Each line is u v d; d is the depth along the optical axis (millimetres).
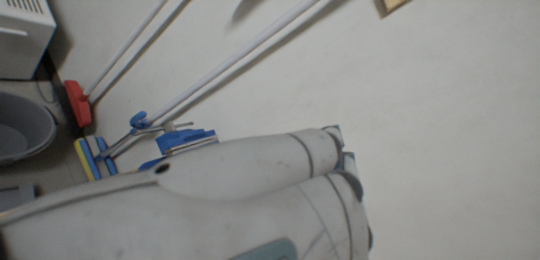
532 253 332
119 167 901
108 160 875
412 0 345
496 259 355
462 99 338
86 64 870
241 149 54
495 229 348
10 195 799
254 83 513
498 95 319
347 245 59
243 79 526
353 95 411
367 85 396
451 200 369
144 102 737
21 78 929
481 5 311
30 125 854
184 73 620
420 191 388
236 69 530
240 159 51
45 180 895
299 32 439
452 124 349
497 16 305
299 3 369
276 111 498
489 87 322
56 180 923
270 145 58
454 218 371
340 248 57
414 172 386
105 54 793
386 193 415
